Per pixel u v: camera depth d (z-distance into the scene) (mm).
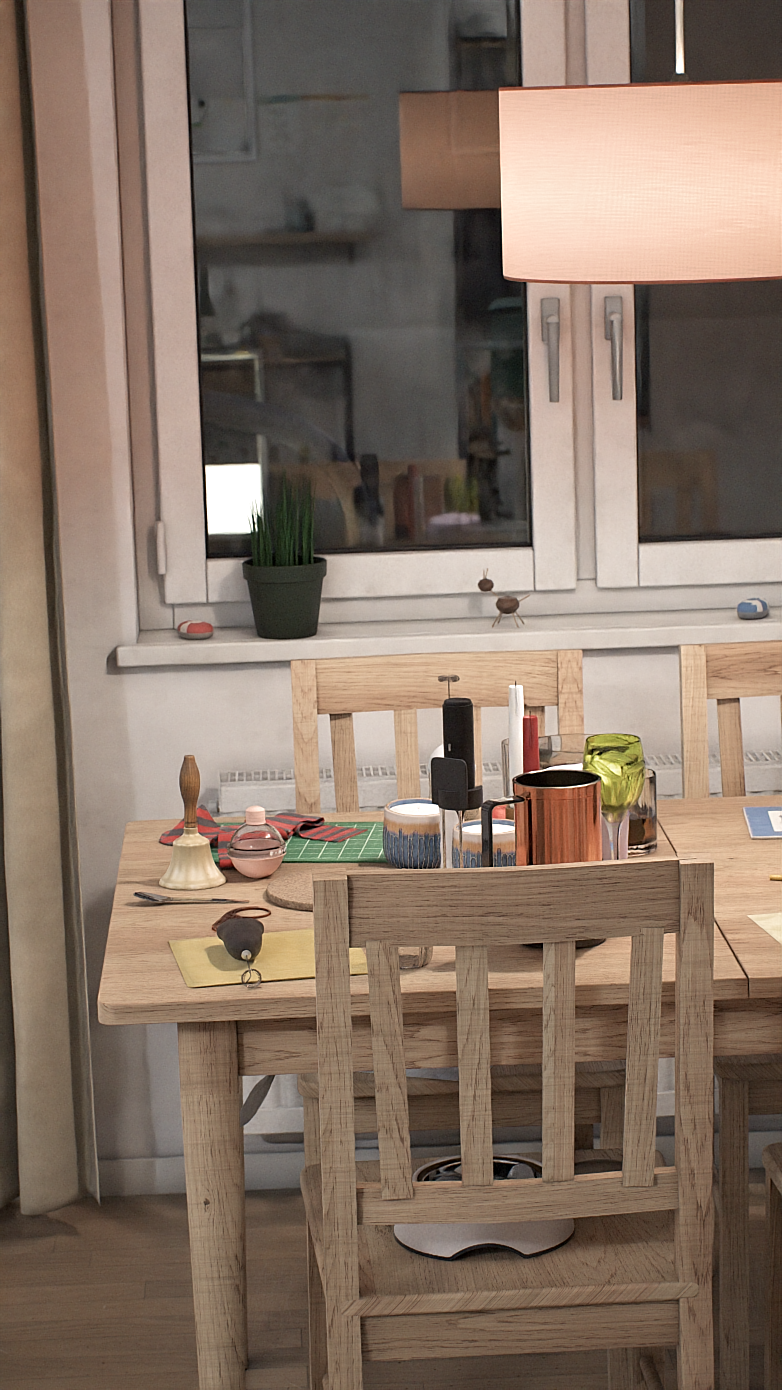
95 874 5007
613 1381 4210
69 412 4877
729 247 3592
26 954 4759
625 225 3601
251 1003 3473
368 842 4167
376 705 4519
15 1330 4545
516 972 3542
